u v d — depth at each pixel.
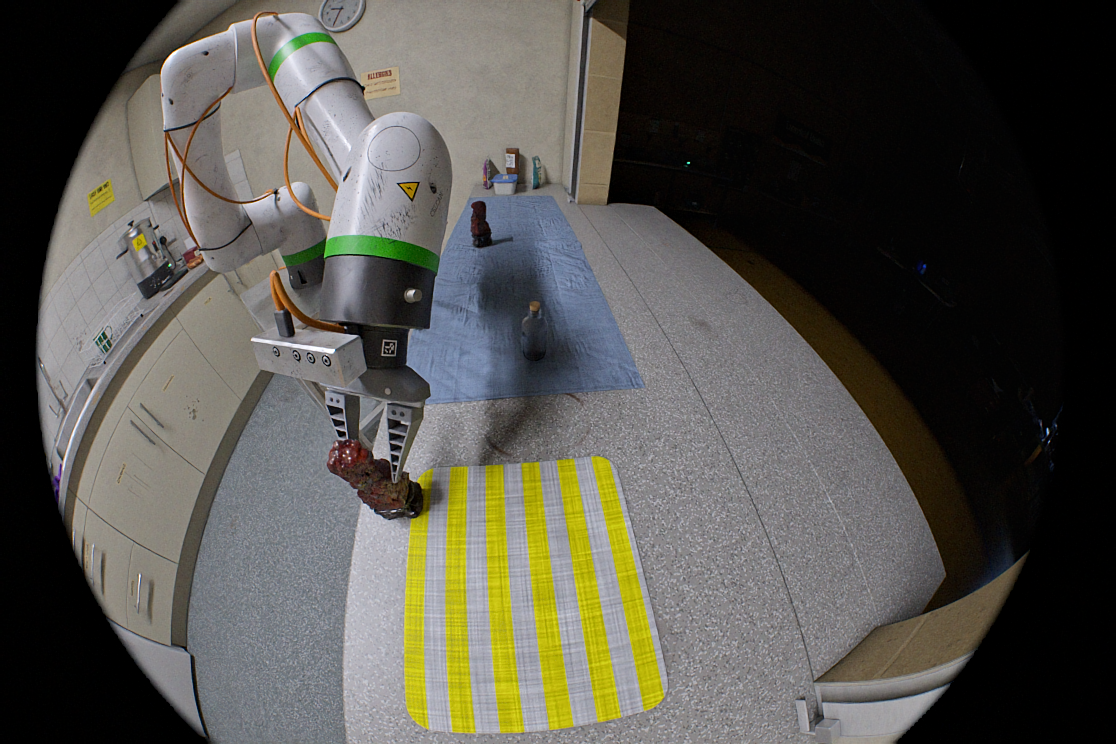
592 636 0.208
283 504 0.979
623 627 0.214
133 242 0.483
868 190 3.909
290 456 1.160
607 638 0.206
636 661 0.188
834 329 2.258
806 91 2.728
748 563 0.251
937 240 4.700
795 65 2.441
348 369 0.150
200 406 0.878
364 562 0.241
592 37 0.702
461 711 0.147
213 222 0.305
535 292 0.624
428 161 0.196
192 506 0.697
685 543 0.275
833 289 3.004
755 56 2.484
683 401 0.425
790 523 0.278
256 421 1.268
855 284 3.341
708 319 0.590
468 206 1.115
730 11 2.023
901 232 4.630
